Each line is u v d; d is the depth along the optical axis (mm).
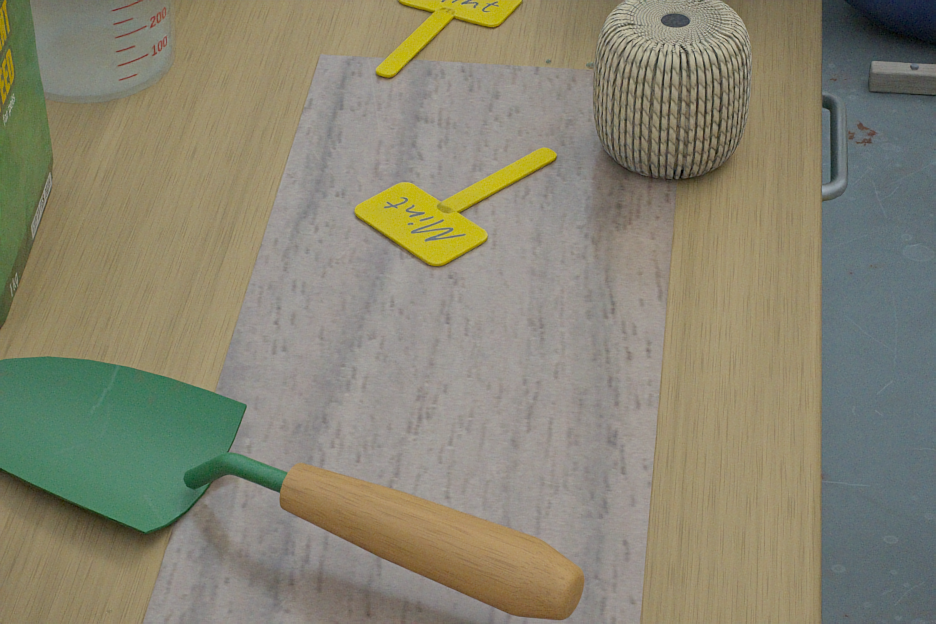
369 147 1154
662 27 1101
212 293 1065
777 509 951
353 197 1121
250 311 1053
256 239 1097
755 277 1071
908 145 2626
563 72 1205
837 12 2850
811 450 979
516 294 1061
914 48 2785
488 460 974
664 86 1087
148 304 1059
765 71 1206
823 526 2148
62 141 1162
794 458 975
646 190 1123
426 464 972
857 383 2305
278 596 913
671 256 1084
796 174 1134
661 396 1006
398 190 1121
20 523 948
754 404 1002
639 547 933
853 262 2459
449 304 1056
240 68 1213
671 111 1094
